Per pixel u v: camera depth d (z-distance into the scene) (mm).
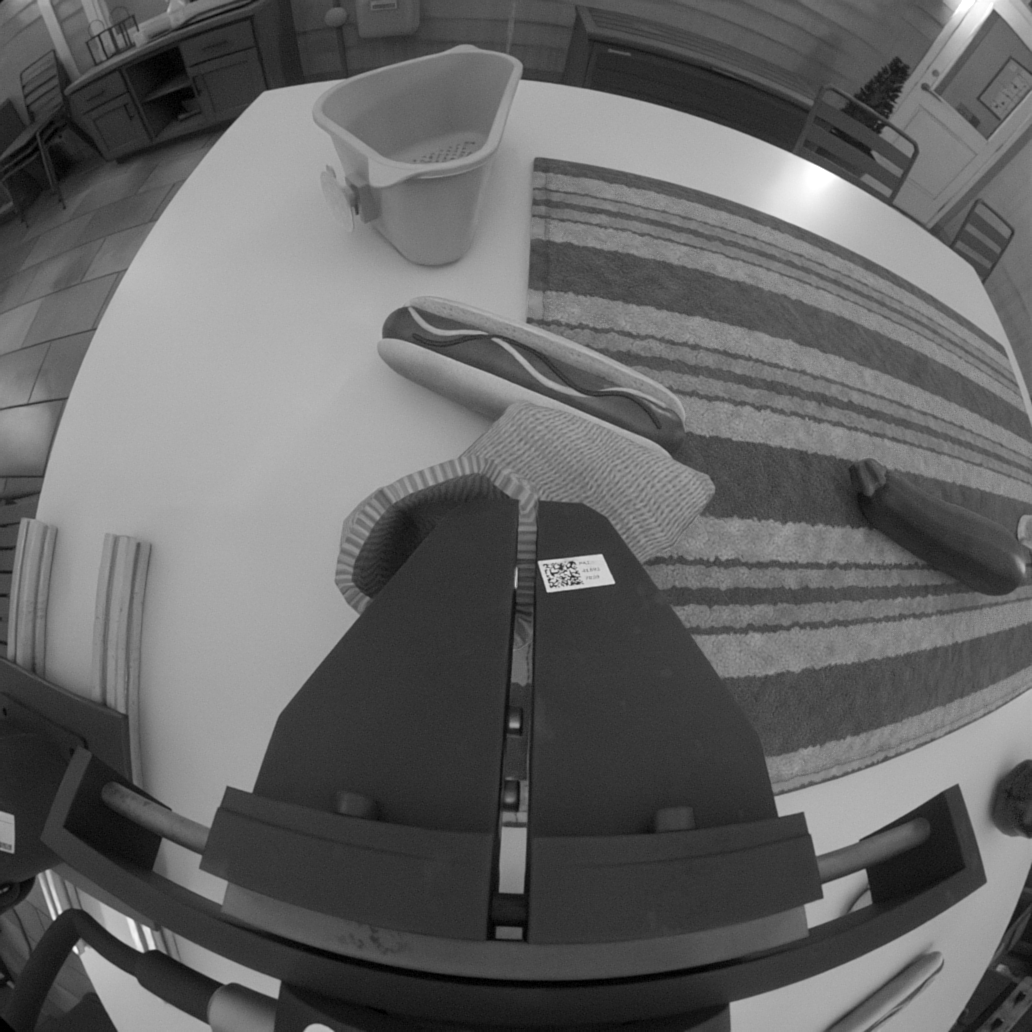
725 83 1179
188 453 194
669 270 252
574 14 1296
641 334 235
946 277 346
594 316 234
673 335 238
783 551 213
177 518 185
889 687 202
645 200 270
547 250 244
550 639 71
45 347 1077
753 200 299
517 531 97
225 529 188
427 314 188
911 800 188
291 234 235
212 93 1189
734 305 252
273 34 1056
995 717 210
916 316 294
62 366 1071
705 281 254
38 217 1250
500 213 254
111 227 1254
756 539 213
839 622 208
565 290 237
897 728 196
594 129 298
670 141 309
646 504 156
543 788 51
